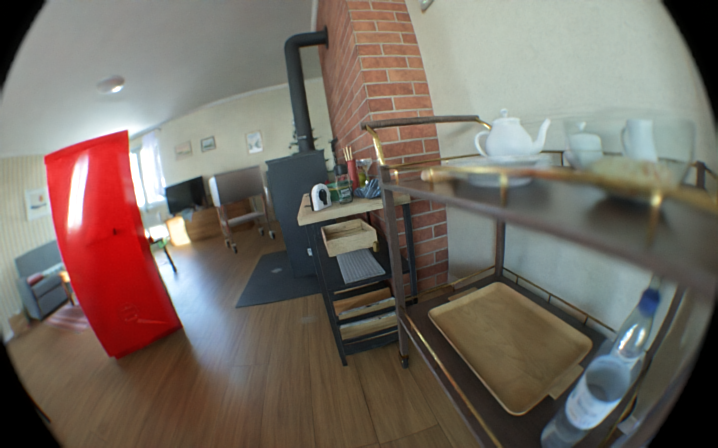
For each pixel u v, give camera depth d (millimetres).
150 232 3627
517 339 426
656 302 63
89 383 374
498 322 510
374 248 983
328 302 737
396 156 1071
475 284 725
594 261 371
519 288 621
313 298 1374
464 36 656
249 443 441
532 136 536
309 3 1636
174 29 1254
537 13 322
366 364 800
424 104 1047
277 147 3998
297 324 1127
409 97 1027
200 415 515
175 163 3620
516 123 423
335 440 475
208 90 2964
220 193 2356
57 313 834
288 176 1517
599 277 350
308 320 1153
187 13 1140
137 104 2211
